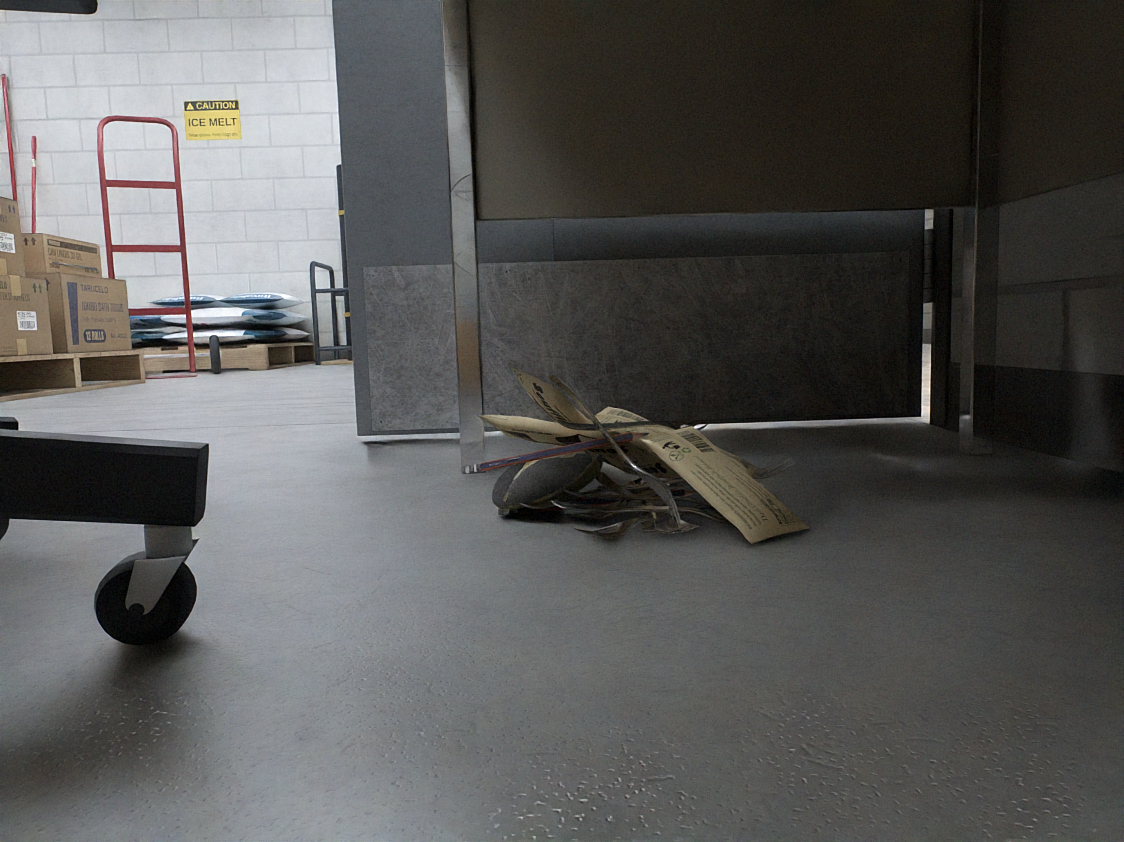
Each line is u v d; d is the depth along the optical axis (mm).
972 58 965
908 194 980
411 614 501
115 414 1984
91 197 5411
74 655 452
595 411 1307
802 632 452
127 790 314
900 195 980
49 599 553
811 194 977
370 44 1238
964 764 313
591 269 1283
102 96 5344
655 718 358
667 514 692
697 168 970
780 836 273
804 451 1085
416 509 801
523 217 970
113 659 444
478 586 552
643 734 344
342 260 5136
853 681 389
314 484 954
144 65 5331
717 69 958
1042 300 1024
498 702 378
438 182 1263
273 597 542
